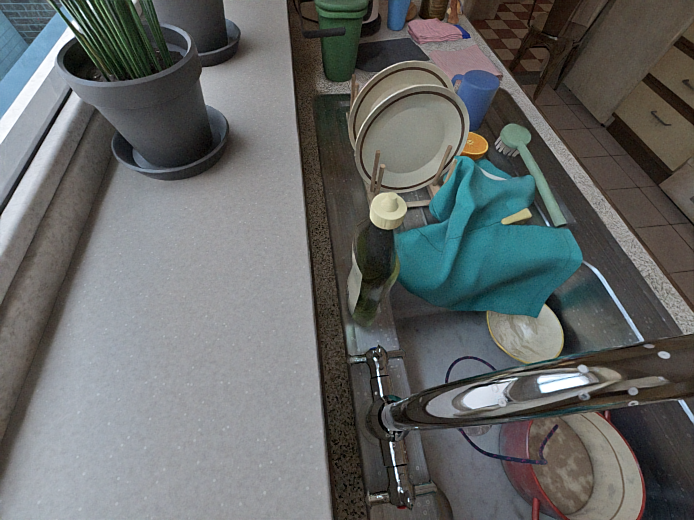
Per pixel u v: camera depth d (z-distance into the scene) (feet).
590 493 1.518
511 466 1.482
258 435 0.651
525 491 1.420
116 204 0.960
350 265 1.520
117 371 0.705
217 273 0.849
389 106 1.393
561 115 7.390
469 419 0.470
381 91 1.547
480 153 1.870
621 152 6.746
